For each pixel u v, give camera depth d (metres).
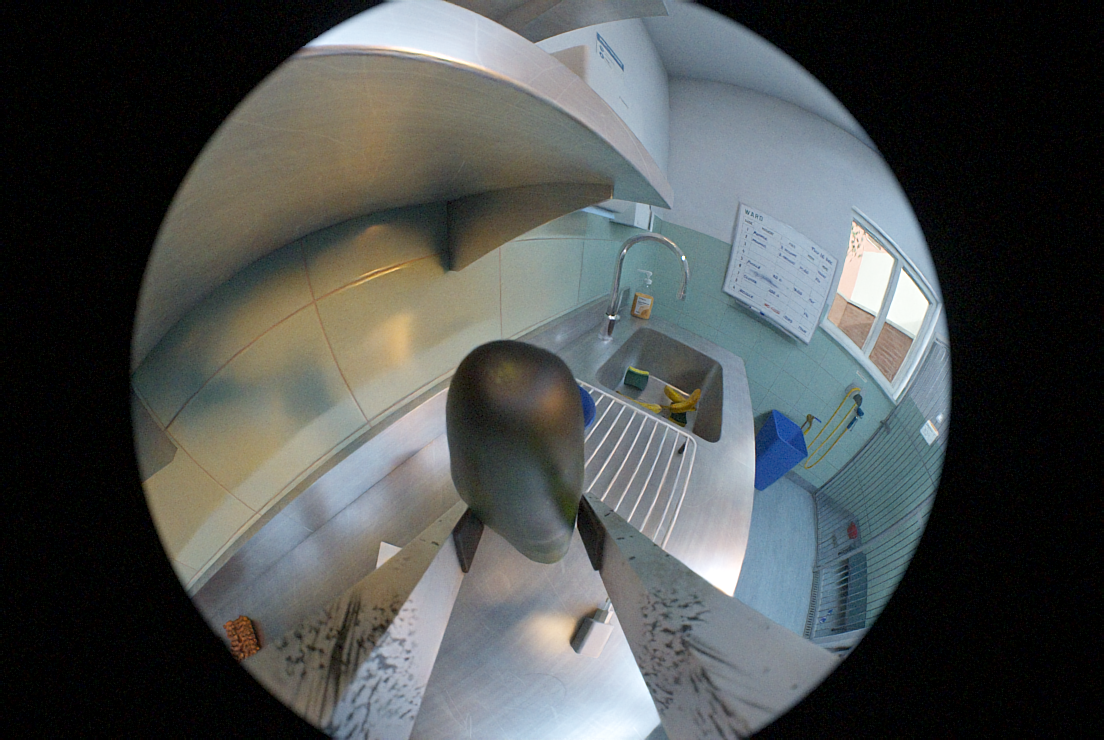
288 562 0.112
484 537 0.265
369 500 0.271
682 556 0.227
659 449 0.356
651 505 0.278
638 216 0.558
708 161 0.589
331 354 0.197
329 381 0.205
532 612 0.182
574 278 0.573
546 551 0.077
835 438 0.594
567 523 0.059
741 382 0.580
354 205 0.091
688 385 0.796
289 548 0.130
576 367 0.579
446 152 0.054
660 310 1.420
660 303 1.393
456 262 0.273
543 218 0.169
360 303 0.206
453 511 0.066
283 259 0.094
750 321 0.986
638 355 0.887
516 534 0.056
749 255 0.780
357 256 0.173
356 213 0.121
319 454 0.210
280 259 0.090
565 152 0.064
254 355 0.098
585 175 0.103
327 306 0.169
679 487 0.325
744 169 0.462
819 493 0.724
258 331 0.096
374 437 0.274
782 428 0.986
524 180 0.132
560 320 0.579
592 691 0.073
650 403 0.770
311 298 0.146
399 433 0.314
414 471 0.332
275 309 0.109
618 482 0.342
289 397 0.155
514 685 0.085
